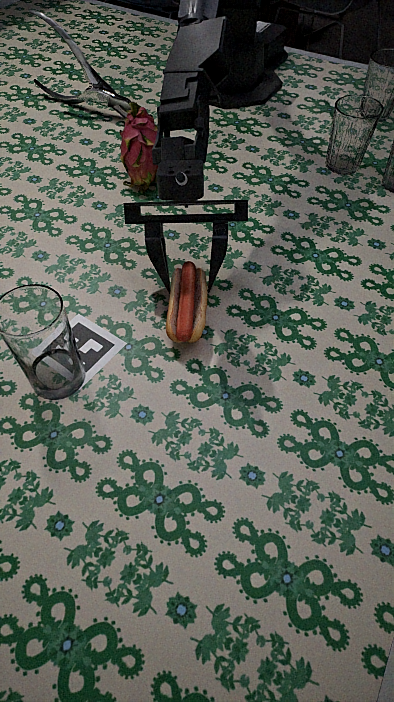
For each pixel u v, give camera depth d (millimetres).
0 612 393
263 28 1010
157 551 421
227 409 509
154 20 1178
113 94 847
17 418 501
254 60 897
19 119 883
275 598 399
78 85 968
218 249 553
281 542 426
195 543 425
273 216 713
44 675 367
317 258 656
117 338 568
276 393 521
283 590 402
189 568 412
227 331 575
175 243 674
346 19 3176
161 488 455
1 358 549
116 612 392
